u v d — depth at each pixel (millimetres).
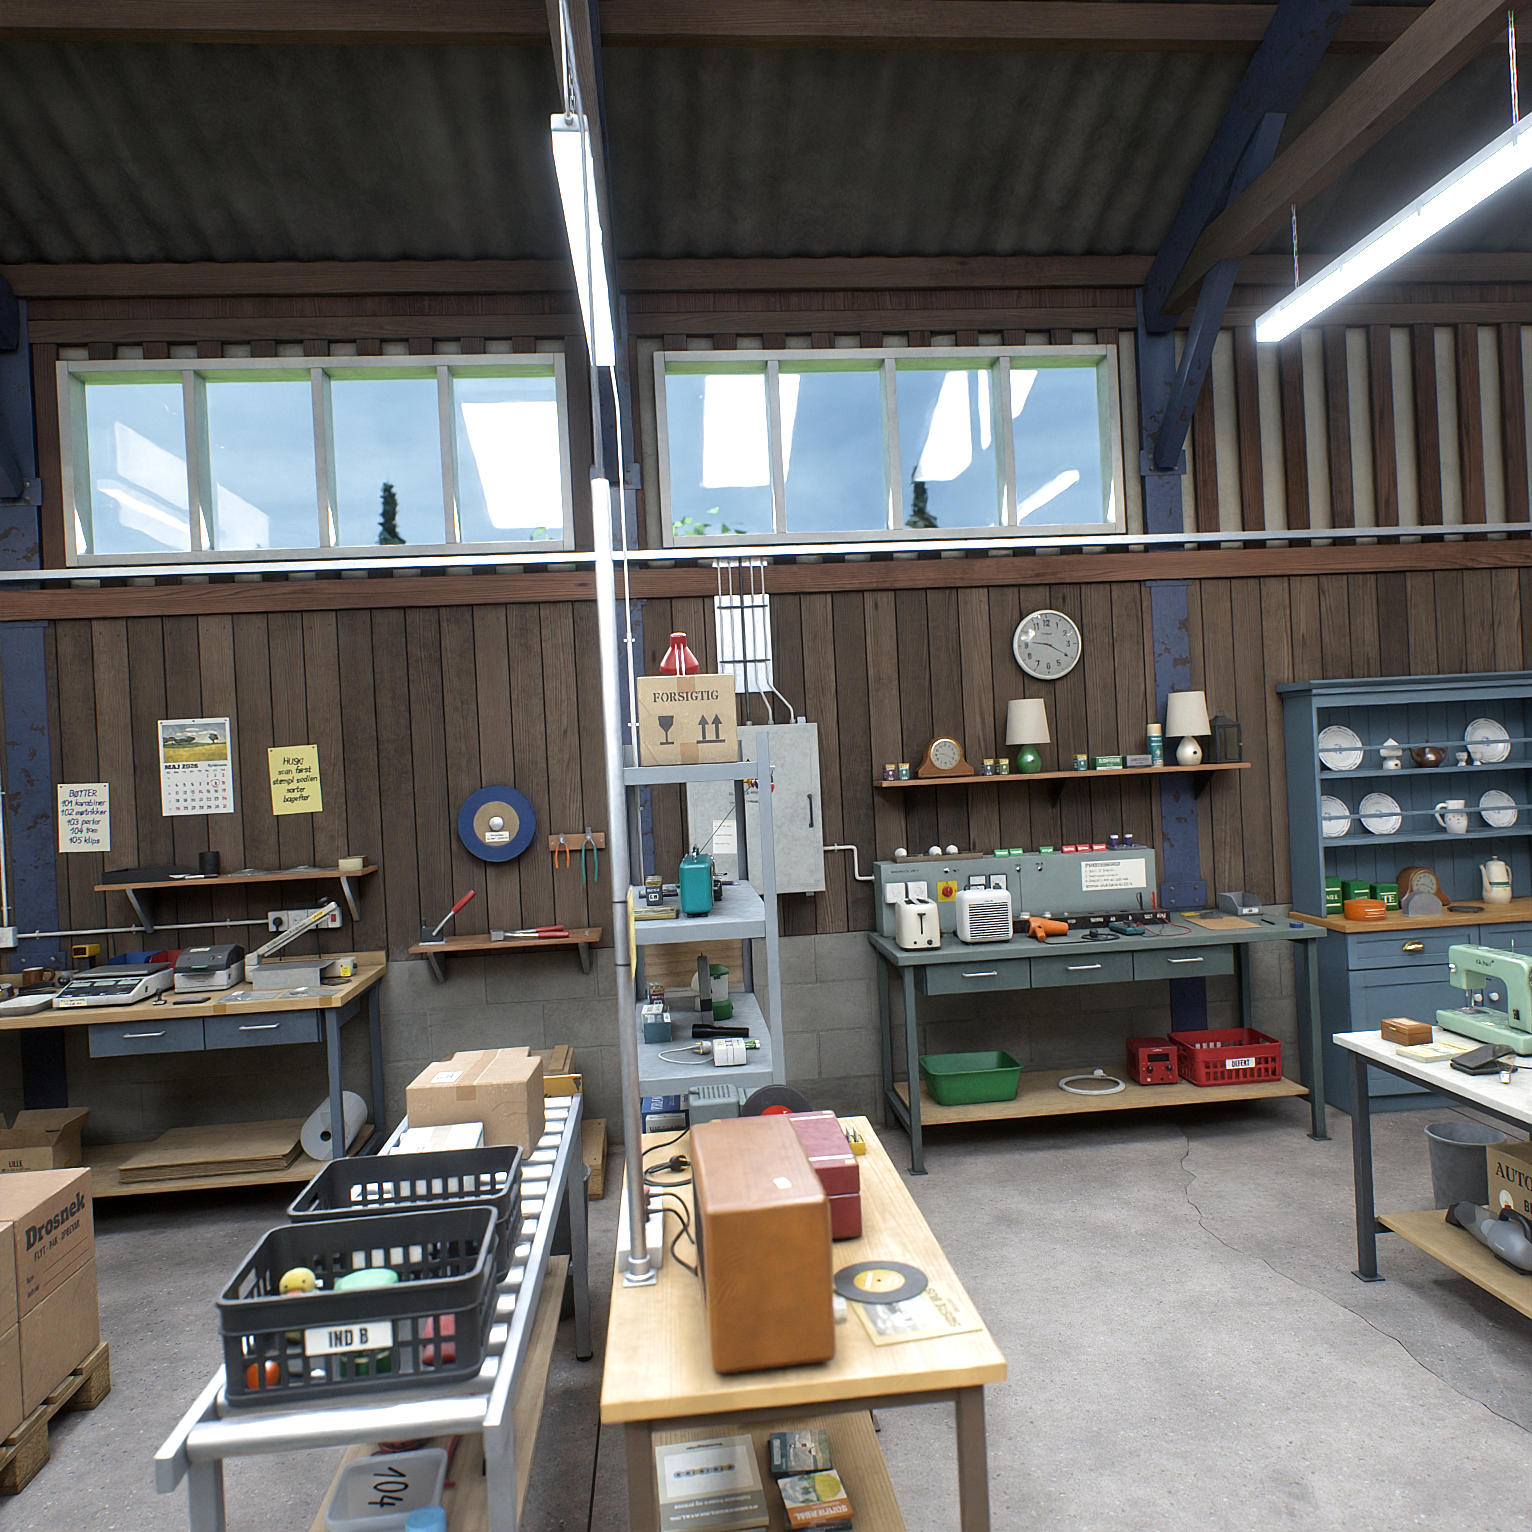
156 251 5002
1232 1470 2683
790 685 5292
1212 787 5485
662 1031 3393
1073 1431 2866
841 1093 5312
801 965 5295
